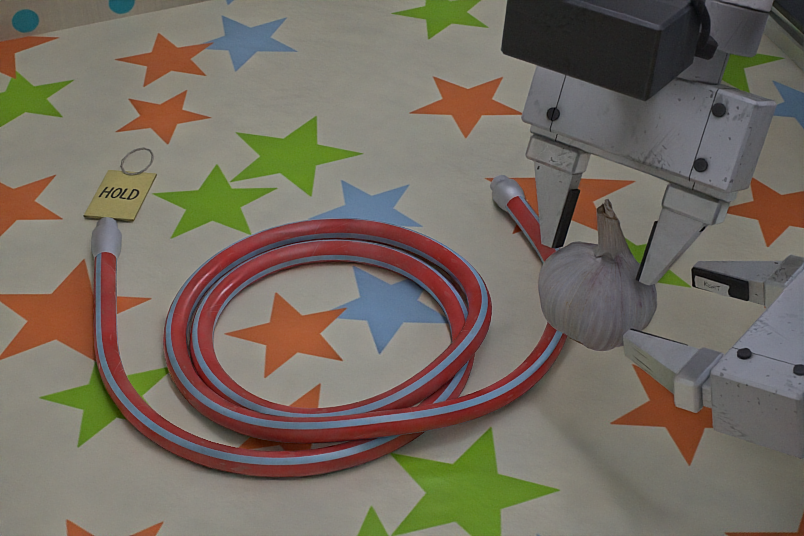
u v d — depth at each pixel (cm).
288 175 97.5
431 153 99.0
